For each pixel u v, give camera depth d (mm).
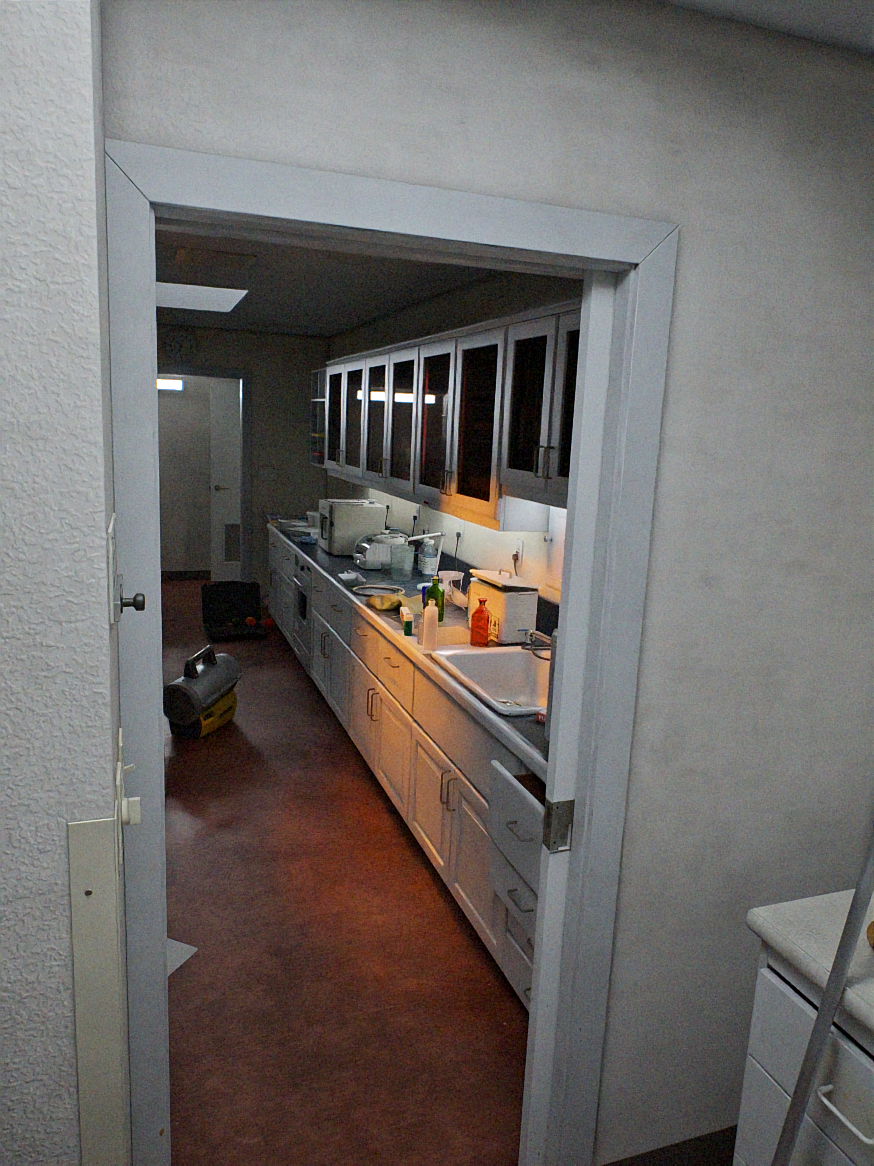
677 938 1796
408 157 1293
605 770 1624
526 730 2387
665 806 1715
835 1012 1260
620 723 1615
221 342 7017
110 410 1164
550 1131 1821
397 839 3453
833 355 1643
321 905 2960
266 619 7081
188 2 1152
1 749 915
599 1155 1840
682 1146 1920
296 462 7422
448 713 2856
